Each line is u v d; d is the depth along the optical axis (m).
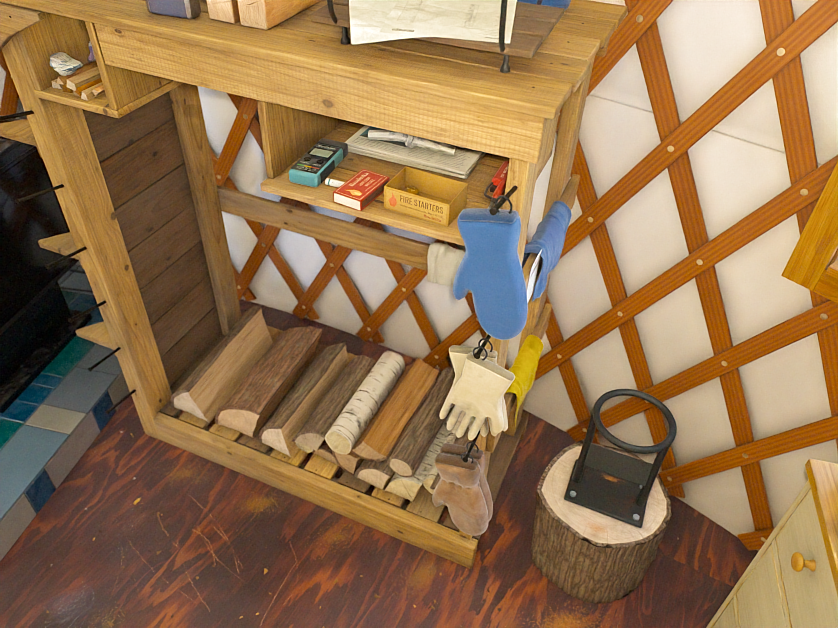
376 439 2.008
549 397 2.372
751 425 1.888
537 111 1.053
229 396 2.328
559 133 1.536
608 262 1.894
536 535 1.956
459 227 1.186
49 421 2.210
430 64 1.160
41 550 2.006
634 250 1.852
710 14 1.445
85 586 1.927
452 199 1.362
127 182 1.891
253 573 1.969
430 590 1.945
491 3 1.250
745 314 1.738
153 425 2.269
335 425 2.013
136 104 1.483
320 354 2.385
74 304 2.648
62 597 1.902
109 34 1.323
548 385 2.342
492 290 1.237
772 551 1.424
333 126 1.585
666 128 1.598
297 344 2.327
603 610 1.918
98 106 1.452
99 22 1.302
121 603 1.893
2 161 1.953
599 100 1.691
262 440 2.178
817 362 1.668
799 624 1.254
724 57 1.471
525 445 2.349
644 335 1.981
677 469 2.109
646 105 1.629
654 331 1.951
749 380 1.824
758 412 1.852
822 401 1.706
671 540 2.091
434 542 1.988
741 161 1.554
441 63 1.165
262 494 2.169
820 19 1.295
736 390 1.835
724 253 1.653
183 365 2.389
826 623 1.162
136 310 2.023
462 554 1.965
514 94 1.076
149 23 1.266
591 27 1.327
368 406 2.082
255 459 2.137
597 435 2.323
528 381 1.827
